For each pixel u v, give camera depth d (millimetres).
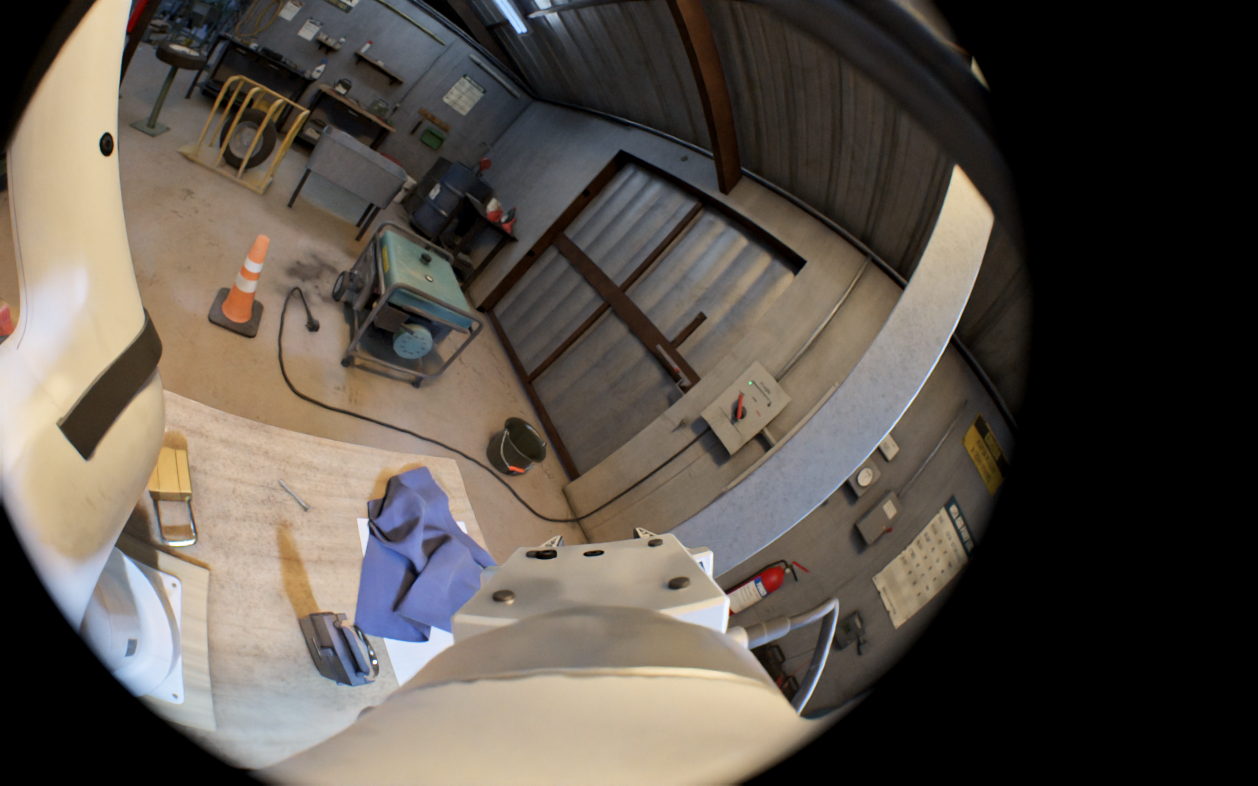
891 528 531
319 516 306
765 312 1714
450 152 4597
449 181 3771
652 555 89
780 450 237
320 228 2536
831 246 1325
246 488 264
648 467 1760
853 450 177
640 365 2239
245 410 1062
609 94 2806
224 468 259
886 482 710
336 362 1657
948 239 121
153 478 167
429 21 3230
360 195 2570
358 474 392
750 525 225
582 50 2508
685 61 1600
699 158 2201
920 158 499
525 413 2603
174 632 70
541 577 86
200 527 189
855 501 812
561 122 3702
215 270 1393
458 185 3749
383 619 244
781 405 1265
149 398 69
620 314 2458
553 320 2959
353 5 2734
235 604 155
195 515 194
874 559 556
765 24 846
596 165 3006
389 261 1677
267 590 192
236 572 183
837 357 1170
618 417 2219
